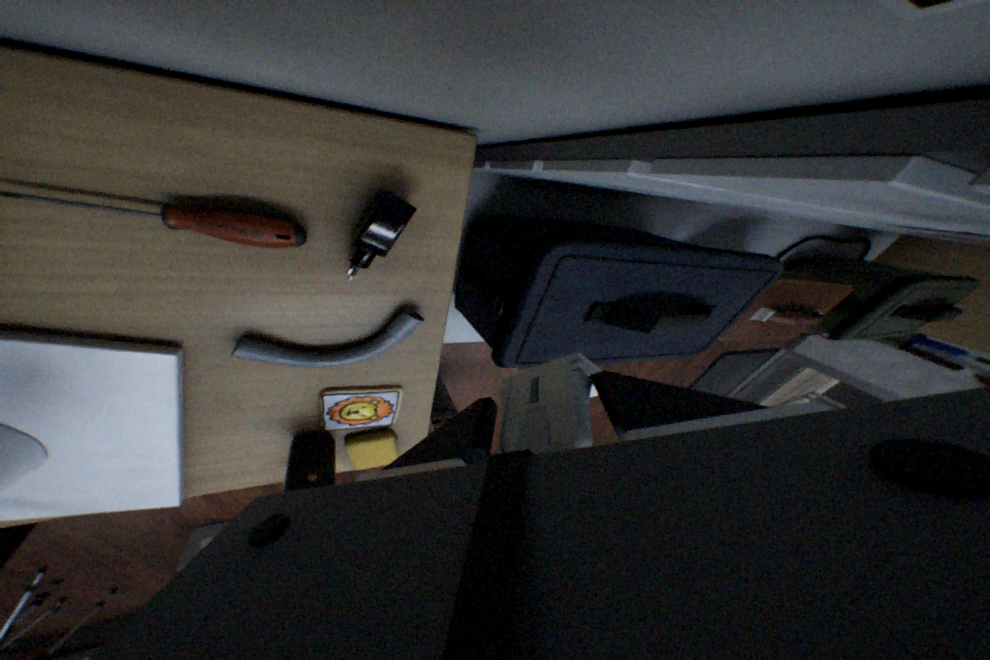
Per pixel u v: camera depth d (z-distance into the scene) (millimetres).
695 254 352
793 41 64
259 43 107
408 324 291
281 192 210
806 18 56
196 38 111
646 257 333
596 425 2440
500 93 128
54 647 1804
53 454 293
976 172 90
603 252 313
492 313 407
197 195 199
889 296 618
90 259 207
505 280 368
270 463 419
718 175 120
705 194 235
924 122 77
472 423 93
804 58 70
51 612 2151
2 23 124
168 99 167
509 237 364
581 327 384
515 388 109
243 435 367
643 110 125
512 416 98
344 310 286
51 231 192
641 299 376
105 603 2285
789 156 101
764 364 2496
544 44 80
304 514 53
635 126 153
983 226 181
